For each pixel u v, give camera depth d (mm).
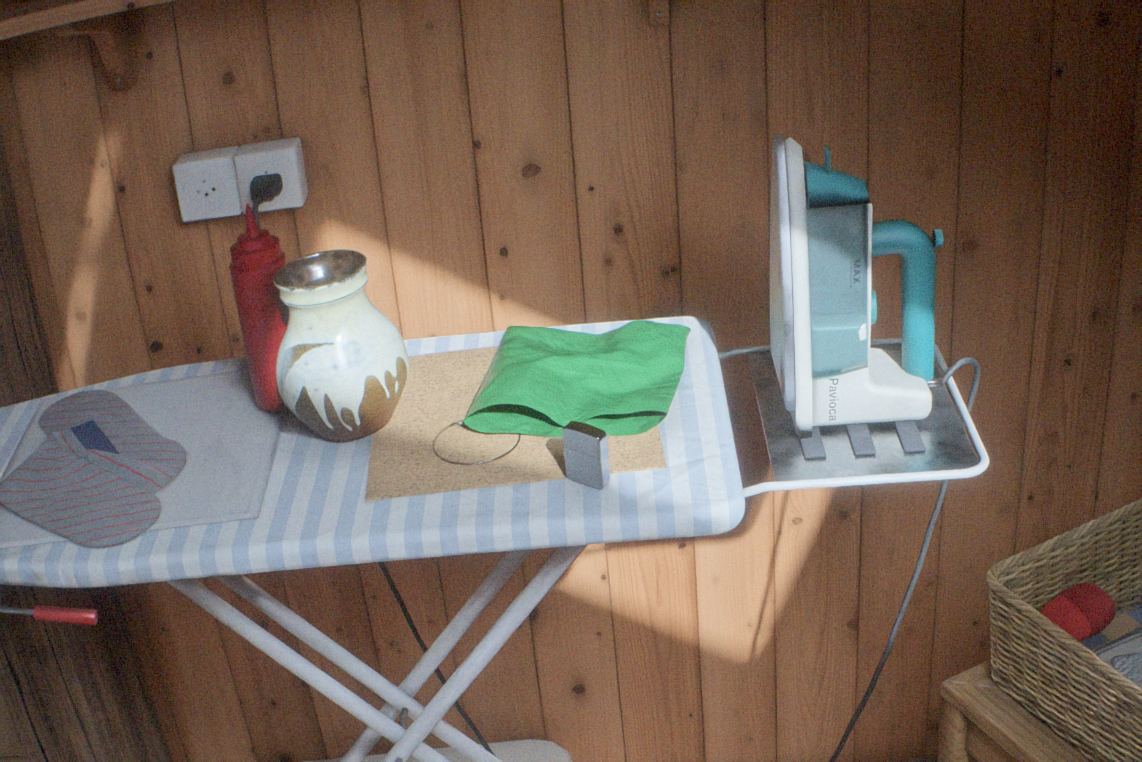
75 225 1625
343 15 1517
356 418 1306
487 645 1452
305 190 1622
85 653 1816
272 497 1271
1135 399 1918
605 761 2217
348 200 1655
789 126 1654
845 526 2001
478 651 1459
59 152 1564
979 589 2086
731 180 1689
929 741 2253
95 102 1534
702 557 2010
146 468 1296
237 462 1321
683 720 2182
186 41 1508
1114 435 1949
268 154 1564
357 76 1564
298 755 2157
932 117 1660
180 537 1227
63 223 1620
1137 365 1886
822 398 1338
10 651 1784
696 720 2184
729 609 2067
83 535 1231
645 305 1778
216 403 1416
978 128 1673
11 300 1591
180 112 1559
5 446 1377
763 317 1802
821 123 1655
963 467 1307
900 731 2235
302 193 1605
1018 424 1927
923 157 1691
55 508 1266
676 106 1627
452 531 1221
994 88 1643
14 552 1221
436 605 2017
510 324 1776
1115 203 1744
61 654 1795
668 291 1769
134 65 1515
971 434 1348
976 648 2151
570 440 1239
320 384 1276
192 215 1596
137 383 1465
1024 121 1671
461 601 2017
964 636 2135
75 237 1634
